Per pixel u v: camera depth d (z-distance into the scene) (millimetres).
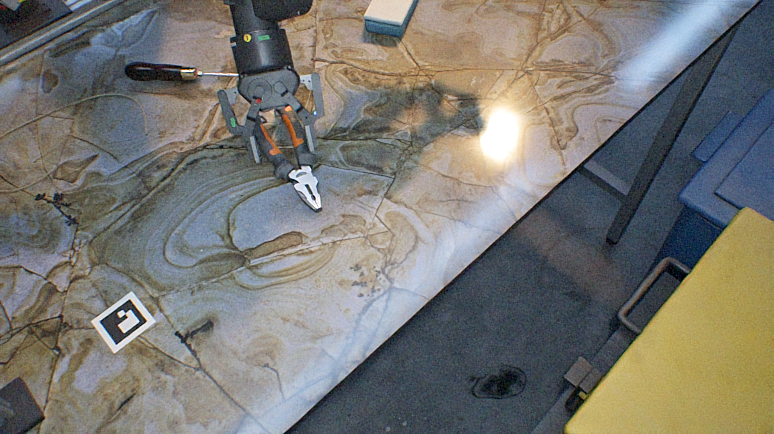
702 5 963
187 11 1010
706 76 1100
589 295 1559
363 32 962
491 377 1451
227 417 634
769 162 998
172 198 796
